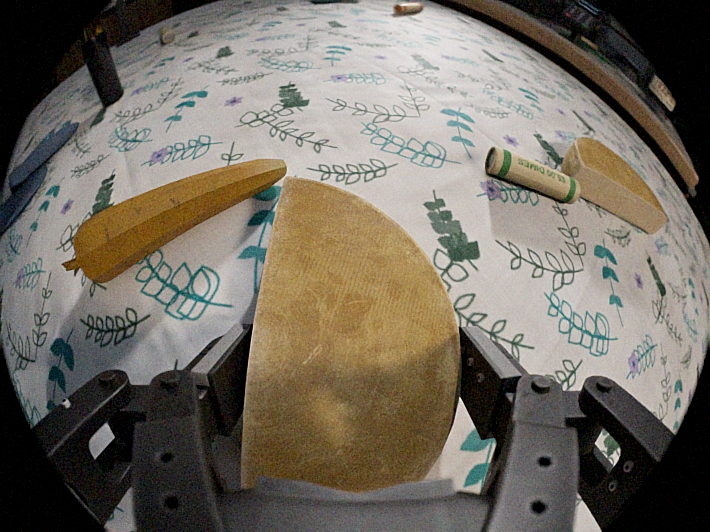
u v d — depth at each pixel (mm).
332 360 83
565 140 213
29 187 137
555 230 155
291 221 103
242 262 127
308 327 87
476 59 277
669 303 142
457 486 90
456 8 528
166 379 54
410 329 90
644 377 112
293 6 347
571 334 124
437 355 88
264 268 94
